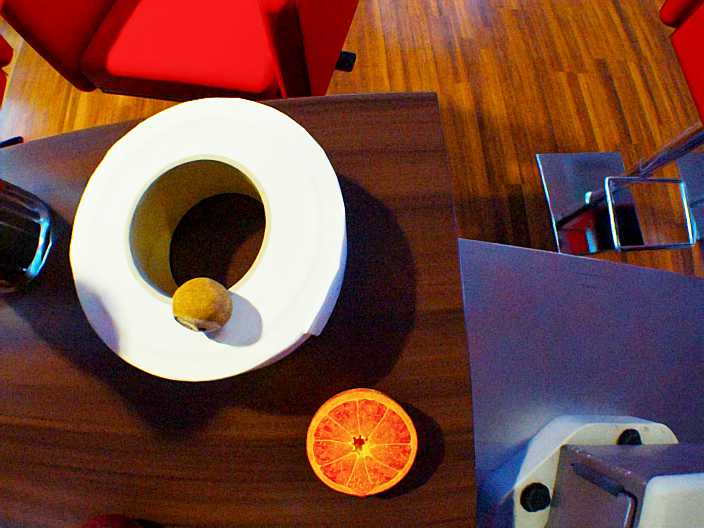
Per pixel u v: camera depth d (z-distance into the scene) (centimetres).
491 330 34.2
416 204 24.9
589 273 35.0
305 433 22.6
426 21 149.0
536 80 143.7
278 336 18.3
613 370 33.3
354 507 21.7
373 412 19.9
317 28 41.7
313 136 25.9
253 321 18.4
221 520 21.6
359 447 20.5
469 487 21.8
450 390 22.9
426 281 24.1
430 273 24.2
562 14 150.8
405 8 150.4
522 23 149.3
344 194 25.1
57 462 22.1
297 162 19.8
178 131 20.4
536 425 32.6
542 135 139.1
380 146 25.7
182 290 16.4
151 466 22.2
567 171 135.1
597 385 33.1
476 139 138.8
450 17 149.5
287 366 23.3
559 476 26.6
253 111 20.4
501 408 32.9
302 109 26.3
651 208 133.8
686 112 142.0
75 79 54.1
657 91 143.7
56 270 24.5
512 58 145.6
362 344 23.5
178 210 23.8
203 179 22.5
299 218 19.3
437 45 146.6
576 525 21.6
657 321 34.0
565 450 26.7
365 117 26.1
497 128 139.6
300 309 18.5
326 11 42.6
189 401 22.9
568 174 134.9
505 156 137.6
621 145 138.6
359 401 19.9
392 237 24.6
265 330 18.3
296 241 19.1
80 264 19.1
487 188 135.4
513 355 33.8
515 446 32.3
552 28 149.0
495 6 151.0
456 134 139.2
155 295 18.7
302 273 18.8
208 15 50.8
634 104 142.2
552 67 145.0
